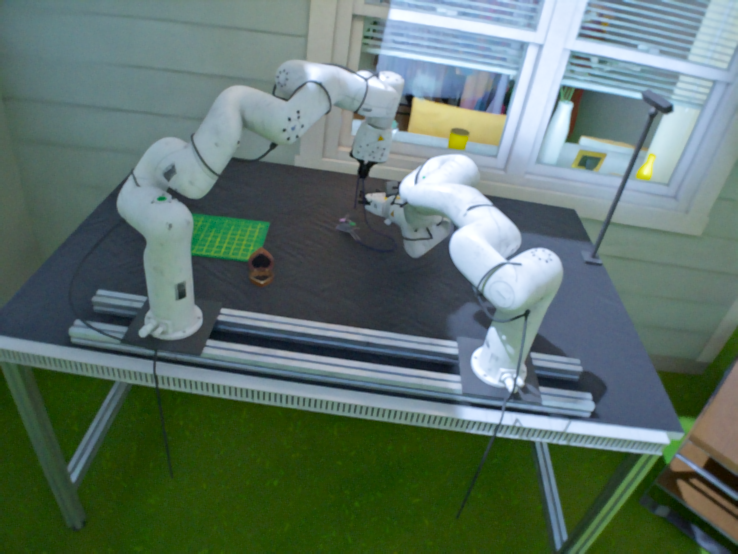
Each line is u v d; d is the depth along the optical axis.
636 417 1.216
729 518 1.853
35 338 1.171
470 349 1.266
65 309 1.259
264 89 1.977
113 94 2.002
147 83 1.976
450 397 1.185
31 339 1.166
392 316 1.399
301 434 2.125
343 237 1.676
